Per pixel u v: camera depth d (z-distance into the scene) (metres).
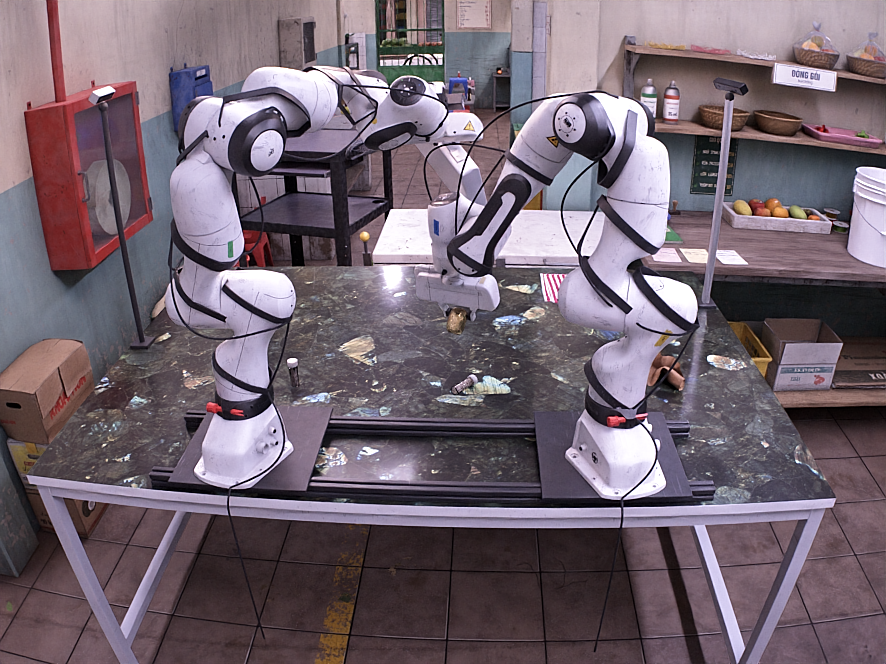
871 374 2.850
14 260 2.229
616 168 1.125
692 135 2.887
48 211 2.373
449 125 1.501
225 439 1.313
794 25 2.605
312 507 1.334
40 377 2.118
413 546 2.374
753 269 2.427
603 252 1.193
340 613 2.096
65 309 2.613
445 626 2.052
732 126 2.650
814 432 2.894
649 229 1.143
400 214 2.961
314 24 5.798
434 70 10.657
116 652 1.671
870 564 2.138
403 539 2.406
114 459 1.431
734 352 1.836
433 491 1.313
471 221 1.449
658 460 1.366
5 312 2.185
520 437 1.509
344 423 1.516
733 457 1.420
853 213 2.537
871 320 3.239
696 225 2.850
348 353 1.860
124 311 3.151
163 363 1.818
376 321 2.030
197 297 1.207
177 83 3.475
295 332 1.974
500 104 10.420
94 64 2.661
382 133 1.362
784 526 2.371
